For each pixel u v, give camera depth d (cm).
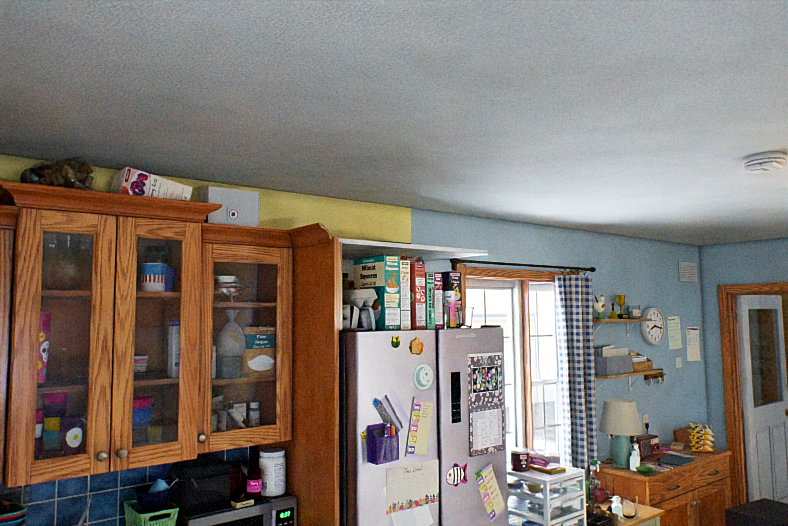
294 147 209.3
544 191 289.0
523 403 382.2
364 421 218.8
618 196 303.3
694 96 163.7
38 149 208.7
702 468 419.4
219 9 114.8
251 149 211.3
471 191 287.3
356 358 219.2
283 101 164.4
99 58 136.0
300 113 174.3
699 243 514.7
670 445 464.7
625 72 146.9
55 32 123.4
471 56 136.9
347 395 222.1
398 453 220.9
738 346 564.4
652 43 131.2
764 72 147.7
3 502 192.3
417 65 141.5
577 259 420.3
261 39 127.4
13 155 216.0
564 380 392.6
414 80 150.6
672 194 299.5
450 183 269.3
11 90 154.5
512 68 143.8
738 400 504.4
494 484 256.9
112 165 231.6
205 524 214.9
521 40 129.1
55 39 126.5
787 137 203.2
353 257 291.5
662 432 471.4
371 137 198.5
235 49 132.1
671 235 459.2
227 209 238.2
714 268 520.3
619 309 447.6
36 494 213.0
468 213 349.9
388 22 120.6
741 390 561.3
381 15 117.7
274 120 180.3
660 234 452.7
